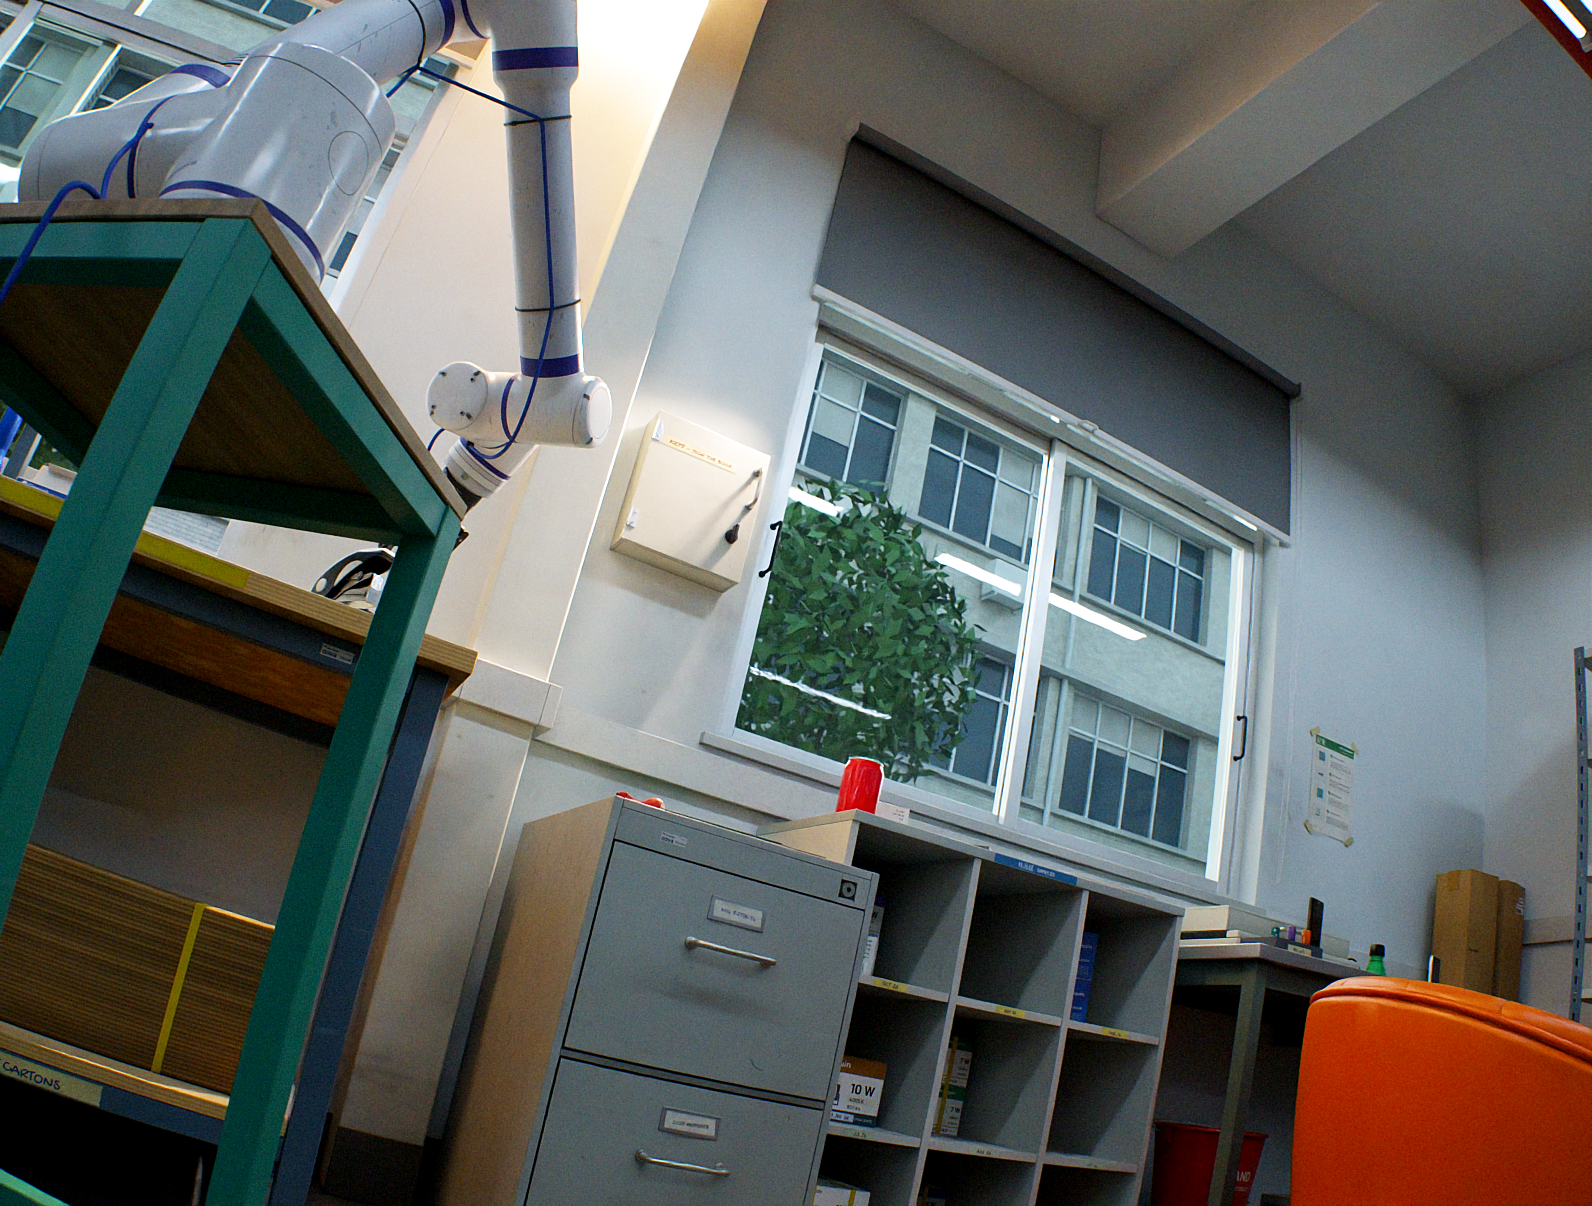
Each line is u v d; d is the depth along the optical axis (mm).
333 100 847
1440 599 3626
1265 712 3092
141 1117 1100
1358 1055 1500
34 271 631
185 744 1866
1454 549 3750
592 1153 1450
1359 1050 1501
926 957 2058
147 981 1208
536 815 2119
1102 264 3129
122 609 1488
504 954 1874
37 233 581
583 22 2618
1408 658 3451
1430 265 3499
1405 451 3742
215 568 1250
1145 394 3123
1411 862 3230
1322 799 3089
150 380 561
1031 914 2243
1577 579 3406
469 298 2312
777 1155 1561
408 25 1222
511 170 1405
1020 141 3200
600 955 1527
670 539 2289
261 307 634
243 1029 1246
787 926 1658
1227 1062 2712
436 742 2051
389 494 855
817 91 2892
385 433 811
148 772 1825
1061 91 3285
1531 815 3303
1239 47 2791
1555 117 2747
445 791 1939
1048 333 3007
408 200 2302
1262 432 3334
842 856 1932
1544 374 3763
